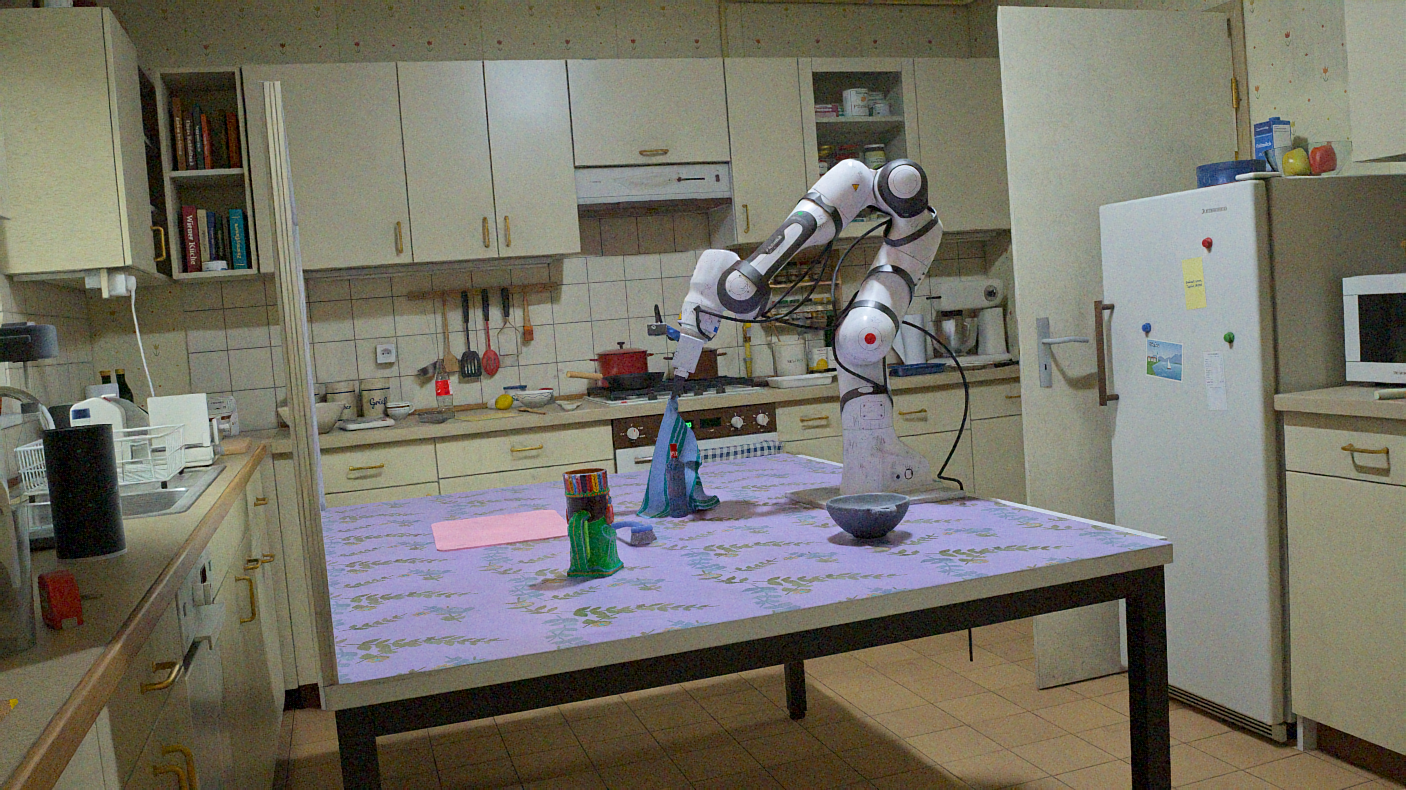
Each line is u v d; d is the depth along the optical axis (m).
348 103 3.879
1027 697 3.345
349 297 4.218
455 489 3.794
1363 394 2.572
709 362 4.394
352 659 1.515
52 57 2.961
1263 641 2.794
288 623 3.622
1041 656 3.379
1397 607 2.457
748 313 2.375
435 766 3.162
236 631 2.435
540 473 3.879
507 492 2.967
